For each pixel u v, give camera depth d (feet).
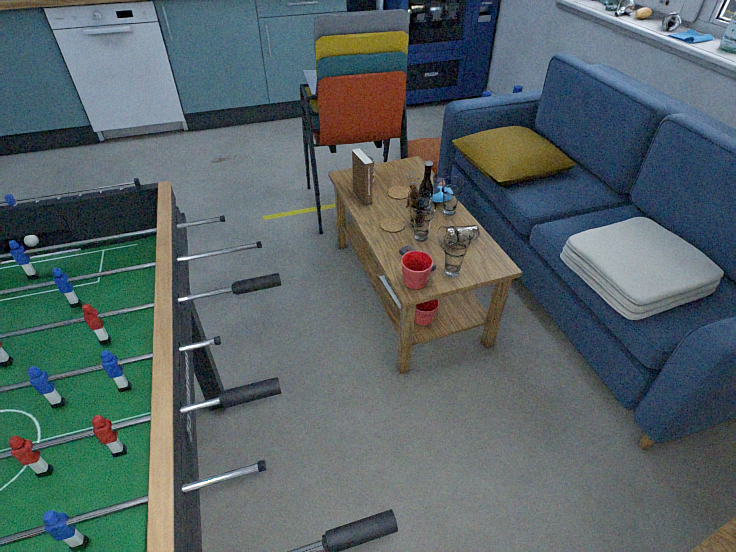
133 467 2.823
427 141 10.033
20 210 3.954
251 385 2.871
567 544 4.602
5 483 2.752
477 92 12.494
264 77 10.897
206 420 5.597
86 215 4.154
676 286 4.869
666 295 4.817
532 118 8.245
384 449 5.329
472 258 5.663
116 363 3.016
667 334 4.827
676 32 7.450
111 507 2.365
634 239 5.444
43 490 2.722
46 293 3.927
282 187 9.452
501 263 5.596
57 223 4.121
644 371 4.993
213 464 5.197
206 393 5.465
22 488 2.730
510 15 10.939
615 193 6.794
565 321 6.035
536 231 6.231
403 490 4.988
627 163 6.386
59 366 3.374
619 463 5.209
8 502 2.672
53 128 10.242
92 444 2.932
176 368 2.884
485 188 7.282
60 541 2.521
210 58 10.301
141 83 10.162
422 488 5.004
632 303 4.834
